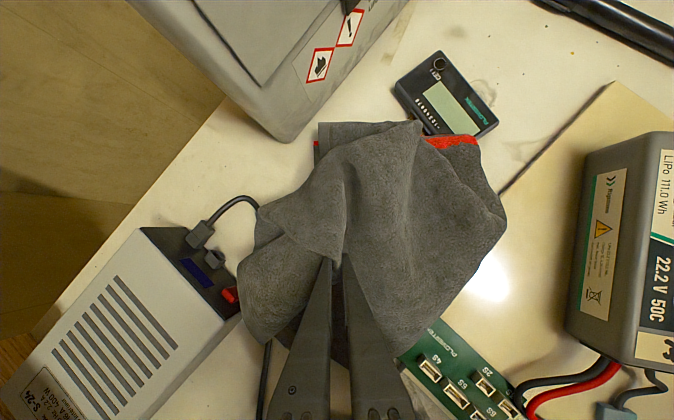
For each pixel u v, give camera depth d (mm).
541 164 199
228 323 193
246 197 236
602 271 165
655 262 144
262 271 185
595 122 194
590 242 177
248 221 243
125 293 196
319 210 176
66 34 340
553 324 194
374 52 230
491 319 201
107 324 197
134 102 465
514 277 199
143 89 461
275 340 235
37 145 401
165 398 223
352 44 199
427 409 214
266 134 243
